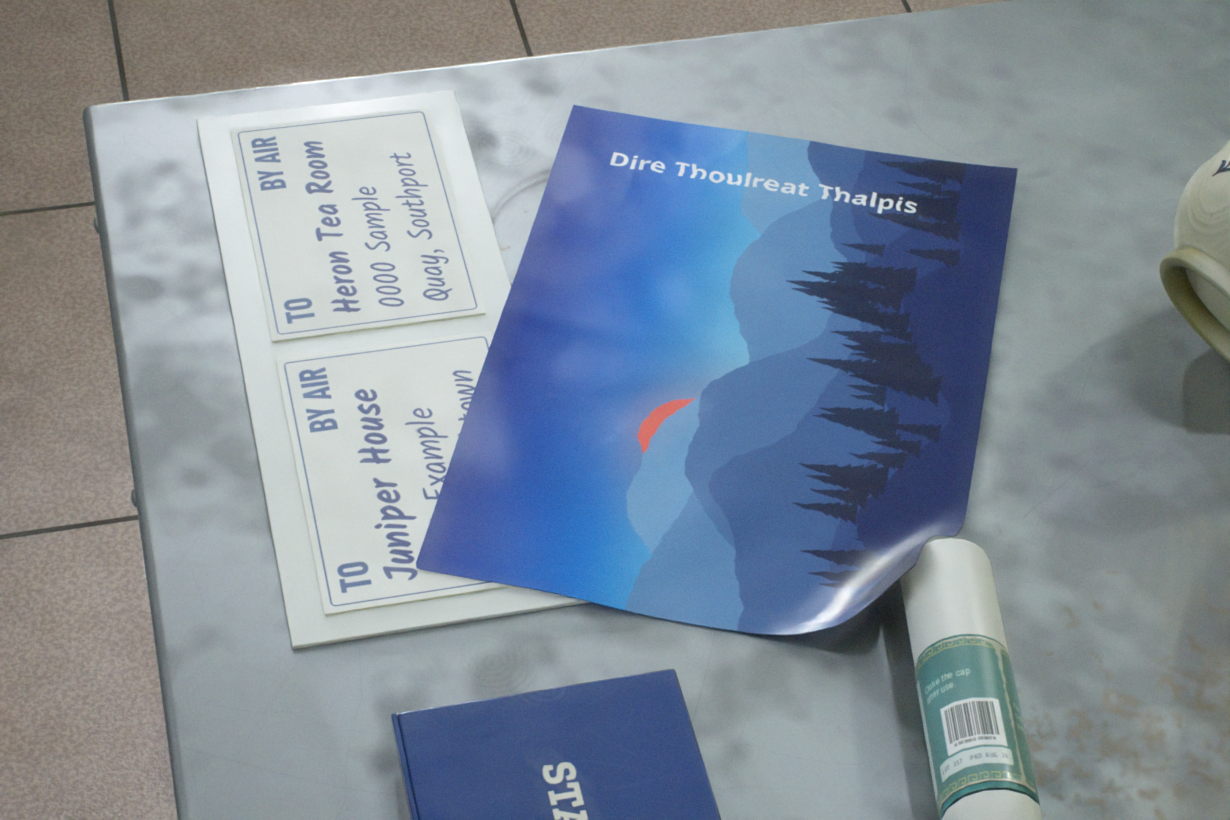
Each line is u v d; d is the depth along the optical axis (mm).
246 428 746
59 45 2178
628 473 738
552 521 721
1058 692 690
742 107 856
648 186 825
